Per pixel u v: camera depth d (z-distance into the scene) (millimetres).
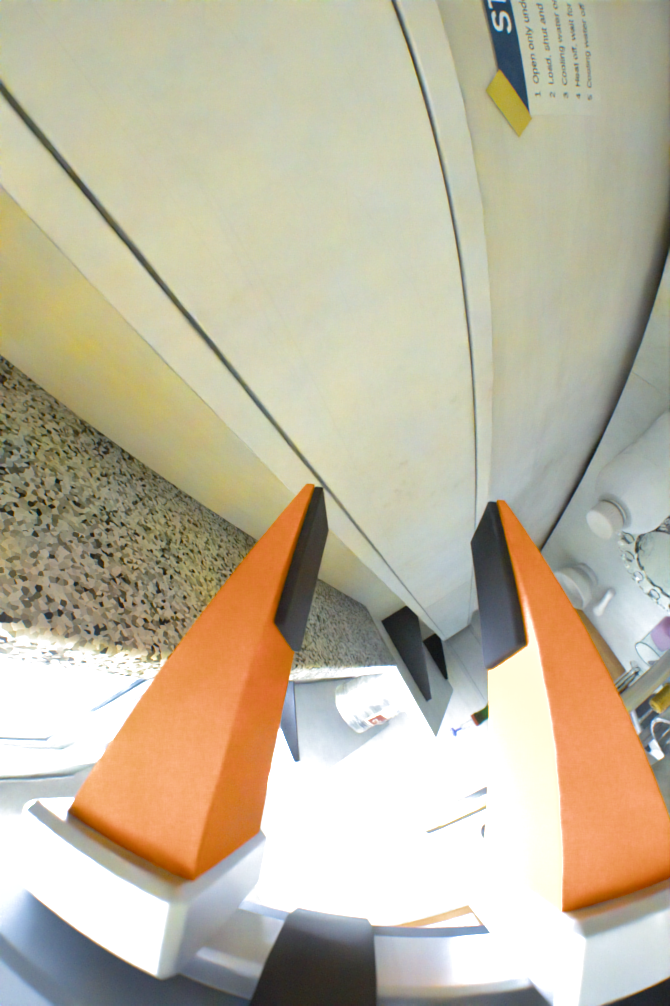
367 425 156
